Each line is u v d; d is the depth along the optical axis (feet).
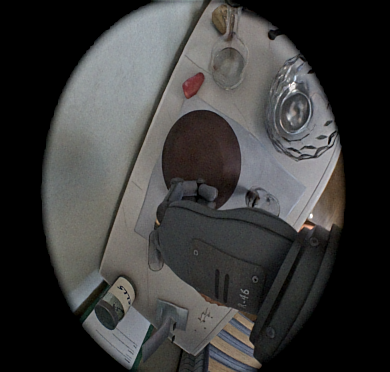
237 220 0.213
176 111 0.940
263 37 0.761
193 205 0.269
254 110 0.850
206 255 0.224
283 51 0.751
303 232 0.172
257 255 0.187
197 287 0.266
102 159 0.783
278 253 0.178
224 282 0.212
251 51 0.793
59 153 0.500
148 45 0.662
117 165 0.952
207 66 0.858
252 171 0.909
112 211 1.184
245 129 0.876
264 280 0.181
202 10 0.863
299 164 0.846
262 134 0.864
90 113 0.566
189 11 0.762
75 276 1.019
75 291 1.104
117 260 1.240
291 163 0.855
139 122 0.950
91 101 0.540
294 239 0.182
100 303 0.950
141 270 1.203
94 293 1.619
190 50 0.859
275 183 0.892
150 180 1.050
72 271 0.949
